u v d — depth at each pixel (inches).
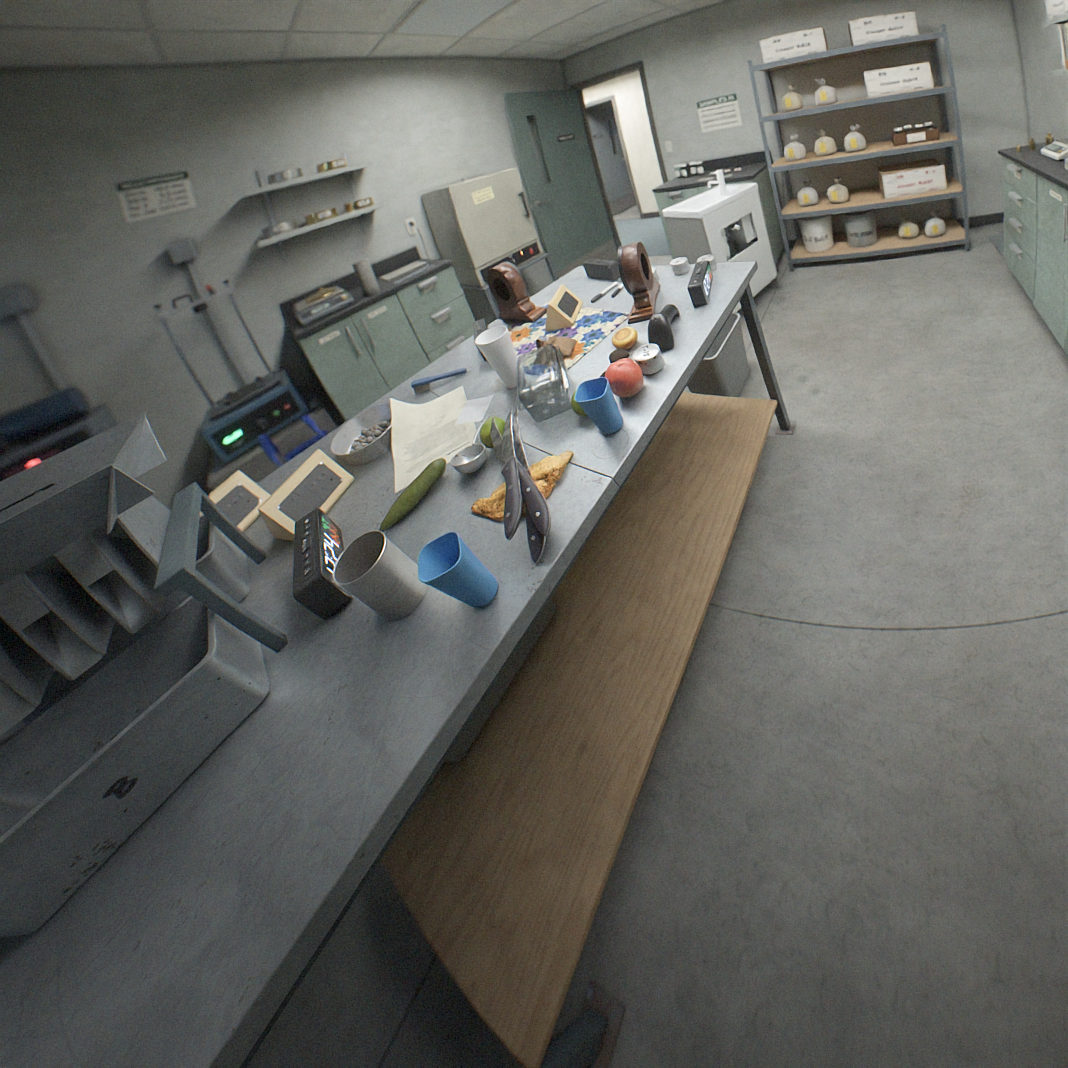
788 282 107.96
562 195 123.34
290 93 36.48
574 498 14.26
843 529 33.12
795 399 59.74
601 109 240.36
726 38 121.75
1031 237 64.72
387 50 59.60
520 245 87.38
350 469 10.68
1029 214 65.00
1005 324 66.77
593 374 26.93
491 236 78.20
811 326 83.04
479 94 95.94
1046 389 46.91
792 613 22.51
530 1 73.00
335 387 29.41
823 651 17.83
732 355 61.74
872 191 118.33
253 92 27.90
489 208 79.04
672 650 14.83
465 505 11.77
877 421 51.13
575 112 135.47
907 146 101.14
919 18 108.86
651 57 128.35
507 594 7.41
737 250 108.22
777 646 18.68
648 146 207.75
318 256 40.87
